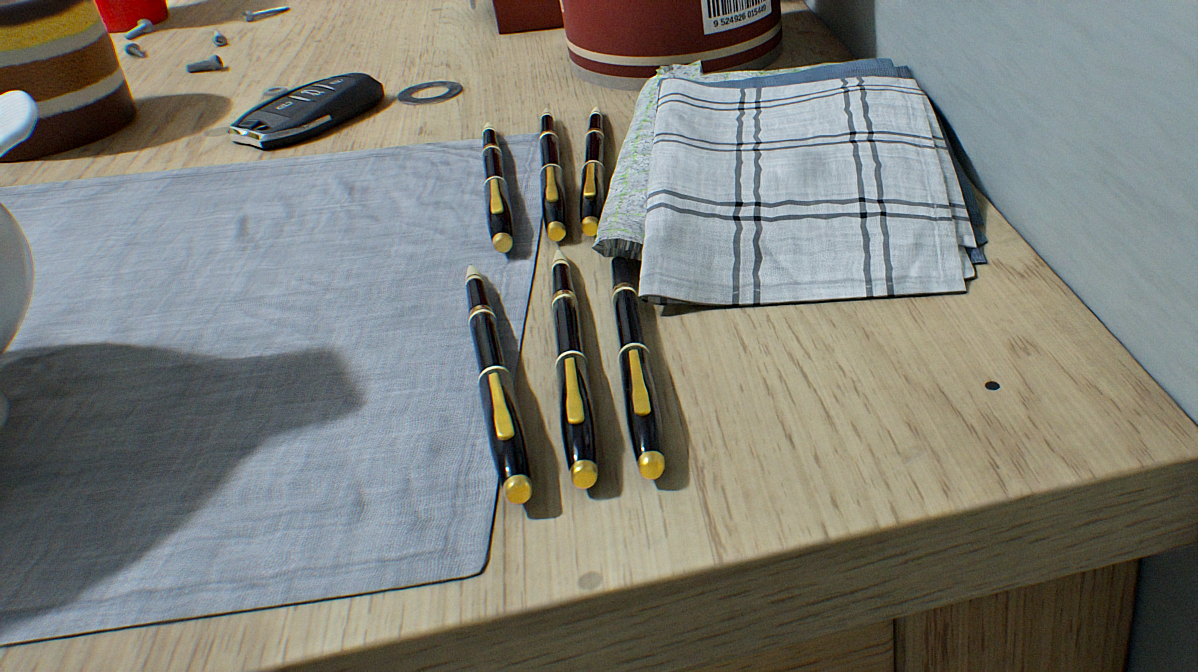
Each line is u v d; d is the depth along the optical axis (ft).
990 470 0.983
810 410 1.075
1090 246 1.206
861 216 1.335
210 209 1.556
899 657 1.164
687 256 1.277
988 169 1.473
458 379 1.147
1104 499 0.981
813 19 2.247
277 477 1.019
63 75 1.758
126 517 0.979
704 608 0.914
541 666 0.897
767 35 1.973
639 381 1.061
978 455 1.002
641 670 0.929
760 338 1.194
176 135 1.834
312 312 1.285
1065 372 1.110
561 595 0.875
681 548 0.915
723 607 0.920
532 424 1.077
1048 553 0.995
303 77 2.075
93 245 1.472
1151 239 1.071
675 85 1.626
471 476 1.006
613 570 0.896
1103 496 0.979
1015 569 0.994
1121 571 1.188
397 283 1.337
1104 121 1.126
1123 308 1.153
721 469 1.002
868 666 1.151
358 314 1.276
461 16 2.397
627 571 0.895
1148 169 1.054
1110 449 1.000
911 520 0.933
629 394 1.059
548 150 1.611
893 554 0.943
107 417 1.117
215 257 1.423
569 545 0.925
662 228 1.286
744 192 1.363
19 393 1.164
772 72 1.760
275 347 1.221
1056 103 1.231
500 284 1.322
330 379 1.159
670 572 0.892
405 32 2.309
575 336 1.164
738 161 1.422
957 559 0.967
